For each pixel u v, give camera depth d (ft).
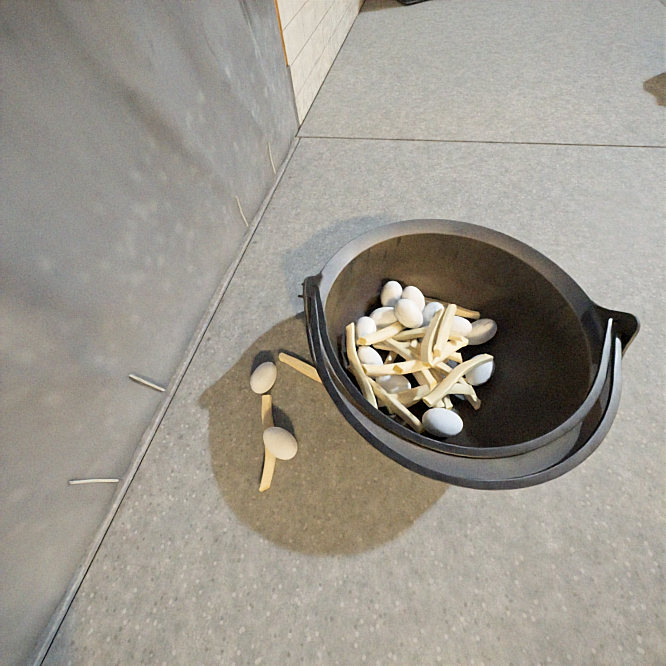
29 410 0.984
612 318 1.123
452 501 1.297
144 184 1.324
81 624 1.190
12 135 0.864
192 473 1.445
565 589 1.124
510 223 2.119
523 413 1.306
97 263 1.160
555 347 1.341
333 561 1.225
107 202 1.173
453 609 1.121
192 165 1.539
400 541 1.240
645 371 1.511
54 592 1.182
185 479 1.434
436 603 1.134
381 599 1.153
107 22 1.031
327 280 1.342
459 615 1.112
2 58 0.820
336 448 1.448
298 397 1.595
